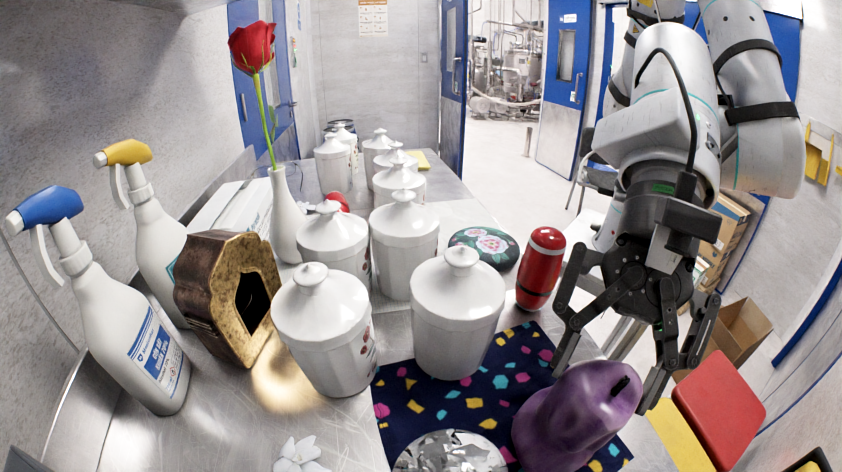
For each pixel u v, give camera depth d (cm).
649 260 15.1
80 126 22.8
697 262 120.5
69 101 19.5
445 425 23.5
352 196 67.8
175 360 23.7
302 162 92.3
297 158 197.9
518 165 355.6
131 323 18.2
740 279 115.1
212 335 24.2
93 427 13.8
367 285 36.7
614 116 19.9
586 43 230.4
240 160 77.2
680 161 14.5
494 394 26.1
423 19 260.4
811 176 50.5
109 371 15.4
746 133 14.6
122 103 32.2
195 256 24.4
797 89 47.4
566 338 18.8
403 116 313.6
